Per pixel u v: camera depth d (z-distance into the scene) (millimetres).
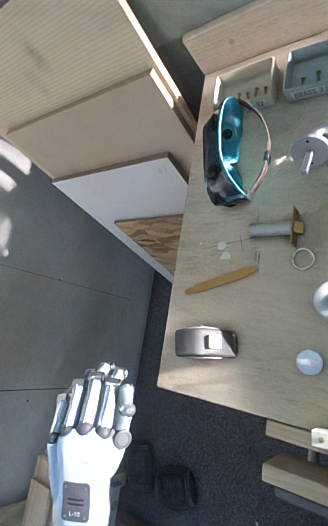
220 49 605
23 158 1160
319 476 412
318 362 412
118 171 885
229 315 506
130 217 1100
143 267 1693
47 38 625
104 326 1476
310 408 412
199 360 515
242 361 476
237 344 484
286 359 443
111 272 1509
